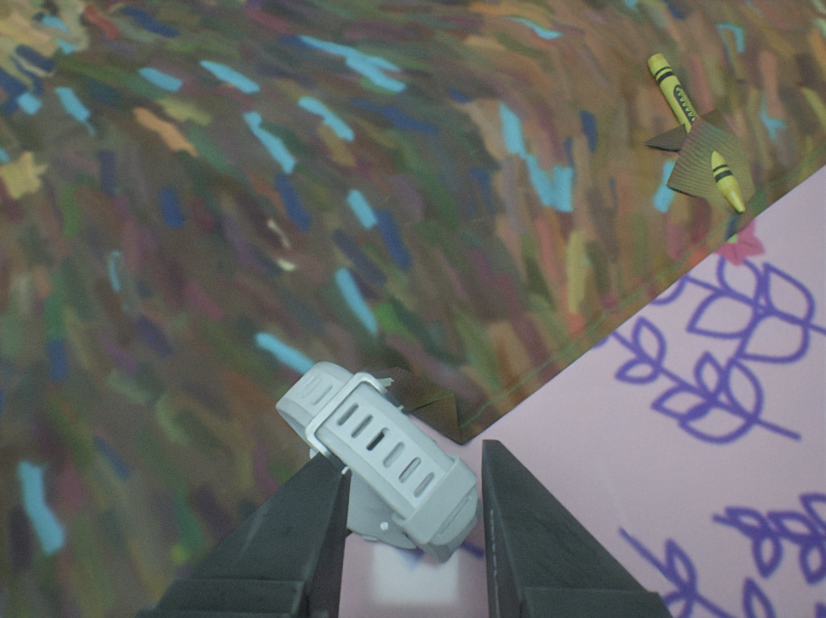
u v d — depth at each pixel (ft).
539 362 0.827
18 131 0.995
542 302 0.863
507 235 0.908
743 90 1.016
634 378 0.820
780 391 0.811
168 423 0.798
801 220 0.917
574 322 0.851
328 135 0.987
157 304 0.868
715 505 0.753
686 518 0.747
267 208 0.932
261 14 1.098
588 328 0.847
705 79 1.027
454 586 0.719
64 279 0.885
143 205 0.936
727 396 0.809
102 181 0.954
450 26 1.082
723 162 0.925
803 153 0.963
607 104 1.007
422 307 0.862
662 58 1.012
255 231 0.915
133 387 0.818
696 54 1.050
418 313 0.858
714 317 0.855
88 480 0.770
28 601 0.715
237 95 1.023
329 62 1.051
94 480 0.770
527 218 0.920
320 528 0.458
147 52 1.063
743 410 0.801
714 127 0.942
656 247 0.898
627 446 0.783
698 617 0.704
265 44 1.069
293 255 0.898
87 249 0.905
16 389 0.819
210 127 0.996
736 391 0.811
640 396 0.810
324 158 0.969
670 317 0.855
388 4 1.106
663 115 0.997
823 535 0.739
